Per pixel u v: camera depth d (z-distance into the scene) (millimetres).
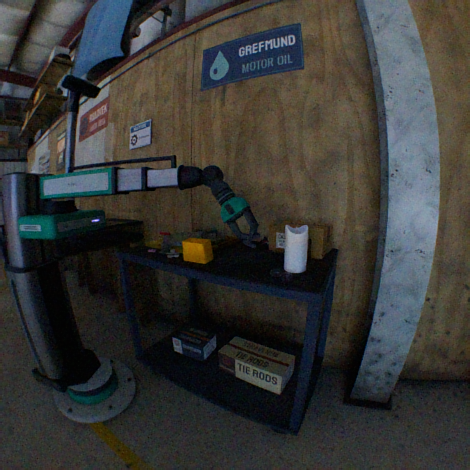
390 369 756
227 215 666
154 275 1765
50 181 694
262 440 692
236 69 1201
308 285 585
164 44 1472
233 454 623
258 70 1136
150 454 581
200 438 699
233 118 1256
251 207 1267
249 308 1350
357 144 953
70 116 847
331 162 1026
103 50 1727
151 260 841
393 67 605
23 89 3647
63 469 381
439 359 802
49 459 395
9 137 3651
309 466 537
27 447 395
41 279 754
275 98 1117
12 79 3280
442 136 742
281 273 644
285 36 1025
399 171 675
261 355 952
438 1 552
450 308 783
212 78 1290
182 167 686
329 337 1116
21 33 2190
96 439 584
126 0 1592
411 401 732
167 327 1610
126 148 1789
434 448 428
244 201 668
